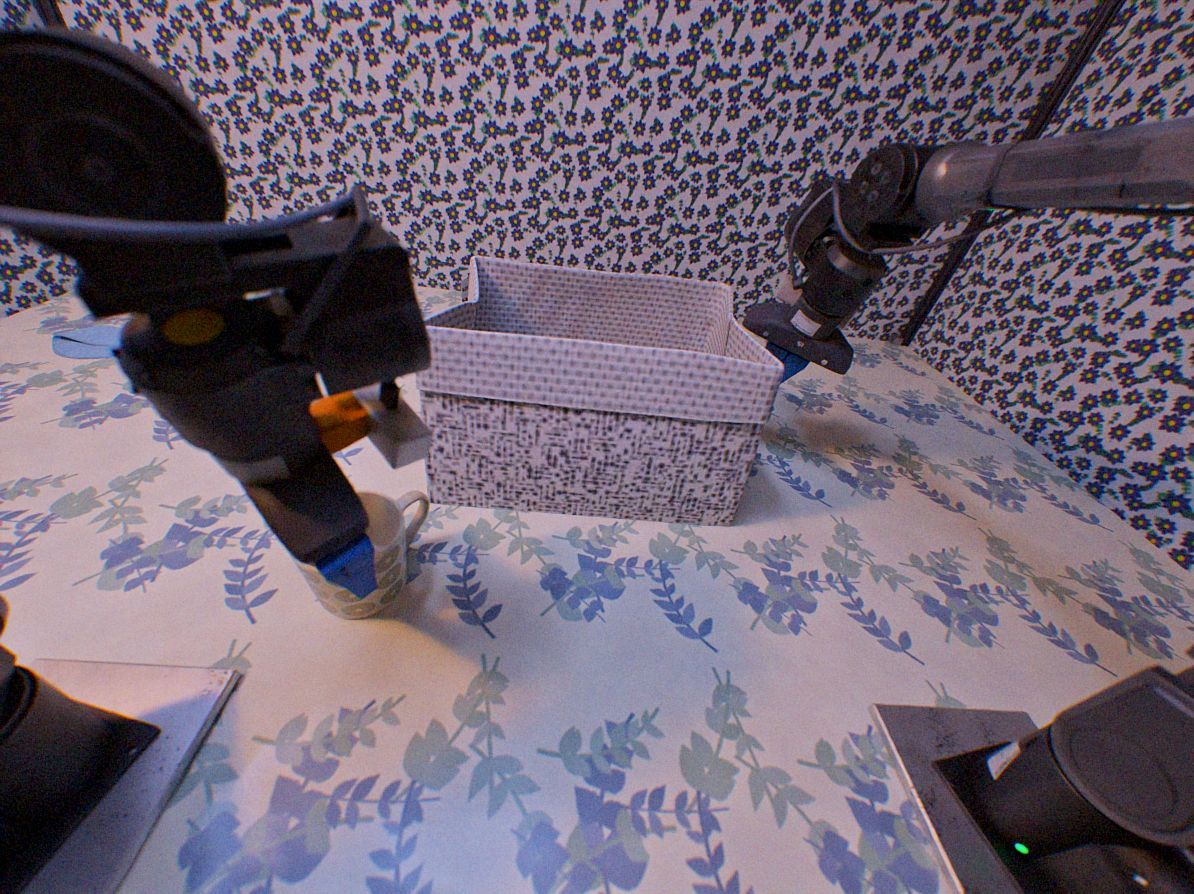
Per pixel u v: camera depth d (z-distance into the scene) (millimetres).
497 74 754
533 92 769
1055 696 412
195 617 375
